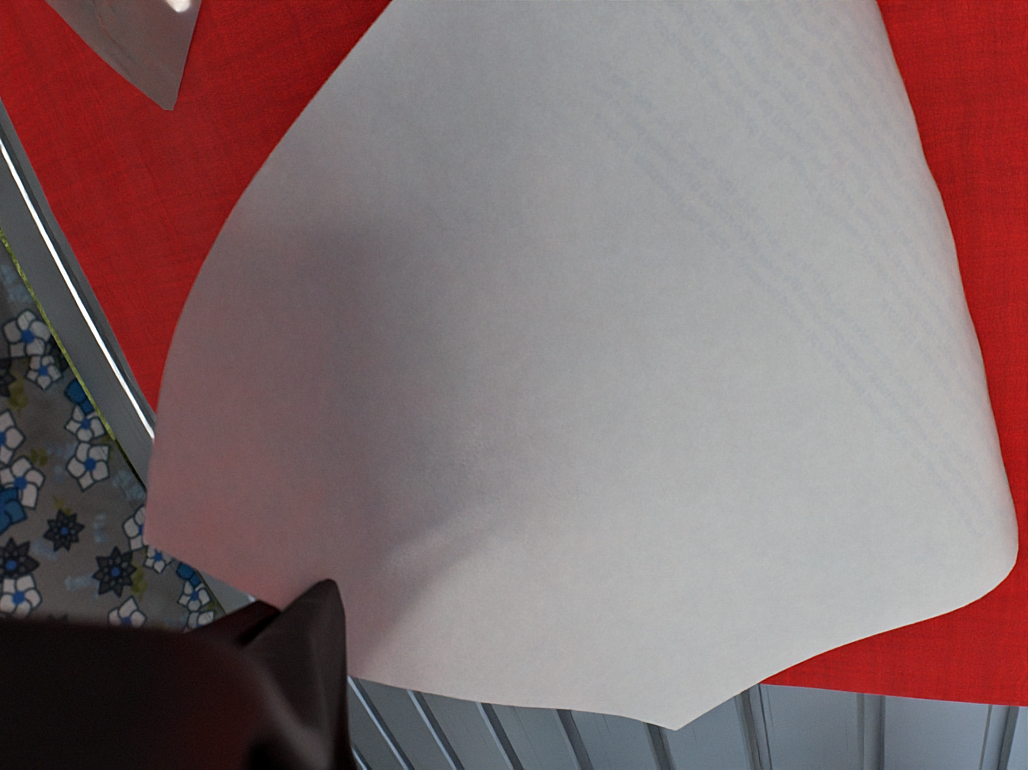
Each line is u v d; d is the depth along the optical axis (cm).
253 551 11.4
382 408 15.1
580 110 13.6
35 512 37.2
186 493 10.4
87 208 30.9
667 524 18.0
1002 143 15.7
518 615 17.7
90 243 32.2
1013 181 16.1
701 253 14.7
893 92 13.7
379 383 15.0
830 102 13.3
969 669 24.2
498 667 18.0
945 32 15.1
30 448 37.1
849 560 18.6
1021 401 18.6
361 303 14.5
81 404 39.9
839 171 13.8
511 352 15.5
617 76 13.3
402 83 13.3
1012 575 21.5
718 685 22.8
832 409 16.1
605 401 16.2
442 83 13.4
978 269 17.4
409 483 15.7
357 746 50.6
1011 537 18.3
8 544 35.7
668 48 13.0
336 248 14.0
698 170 14.0
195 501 10.5
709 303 15.2
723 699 23.6
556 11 12.8
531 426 16.2
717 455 17.0
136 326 34.0
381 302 14.6
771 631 21.0
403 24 12.9
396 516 15.7
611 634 19.7
